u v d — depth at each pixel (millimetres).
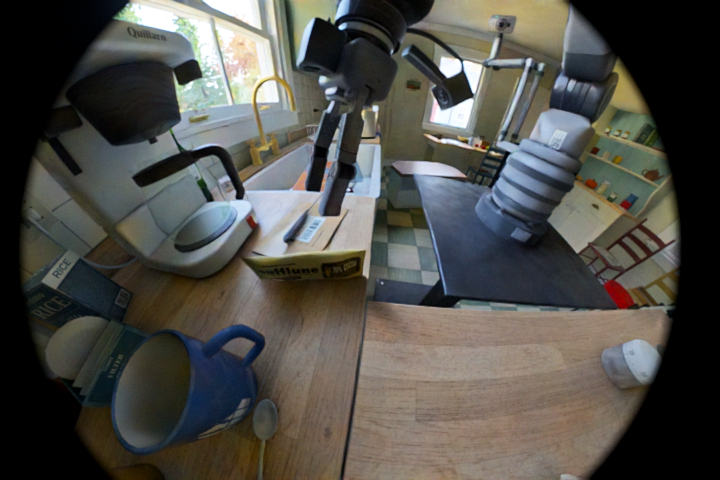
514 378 121
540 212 250
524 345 143
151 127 106
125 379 54
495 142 2174
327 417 116
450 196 455
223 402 78
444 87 86
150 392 67
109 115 67
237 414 90
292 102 506
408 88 2070
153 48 62
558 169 189
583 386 89
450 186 511
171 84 103
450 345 159
